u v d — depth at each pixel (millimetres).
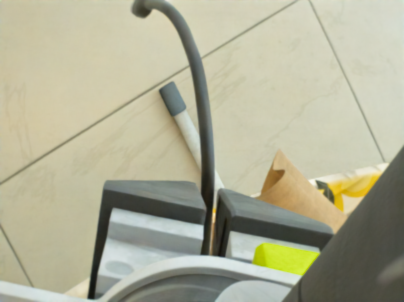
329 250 95
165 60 1361
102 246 215
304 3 1415
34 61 1312
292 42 1411
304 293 93
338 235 95
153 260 200
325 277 90
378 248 84
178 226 210
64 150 1326
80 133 1333
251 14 1394
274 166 429
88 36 1331
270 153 1405
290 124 1412
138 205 212
